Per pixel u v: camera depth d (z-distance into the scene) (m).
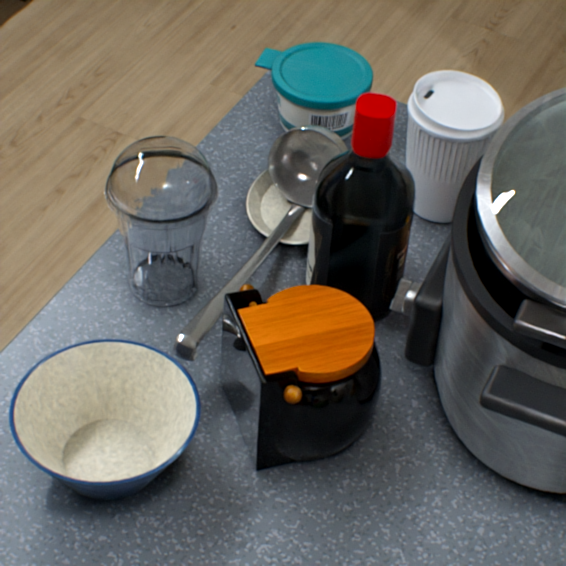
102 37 3.093
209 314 1.157
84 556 1.034
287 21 3.178
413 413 1.152
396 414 1.151
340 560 1.043
